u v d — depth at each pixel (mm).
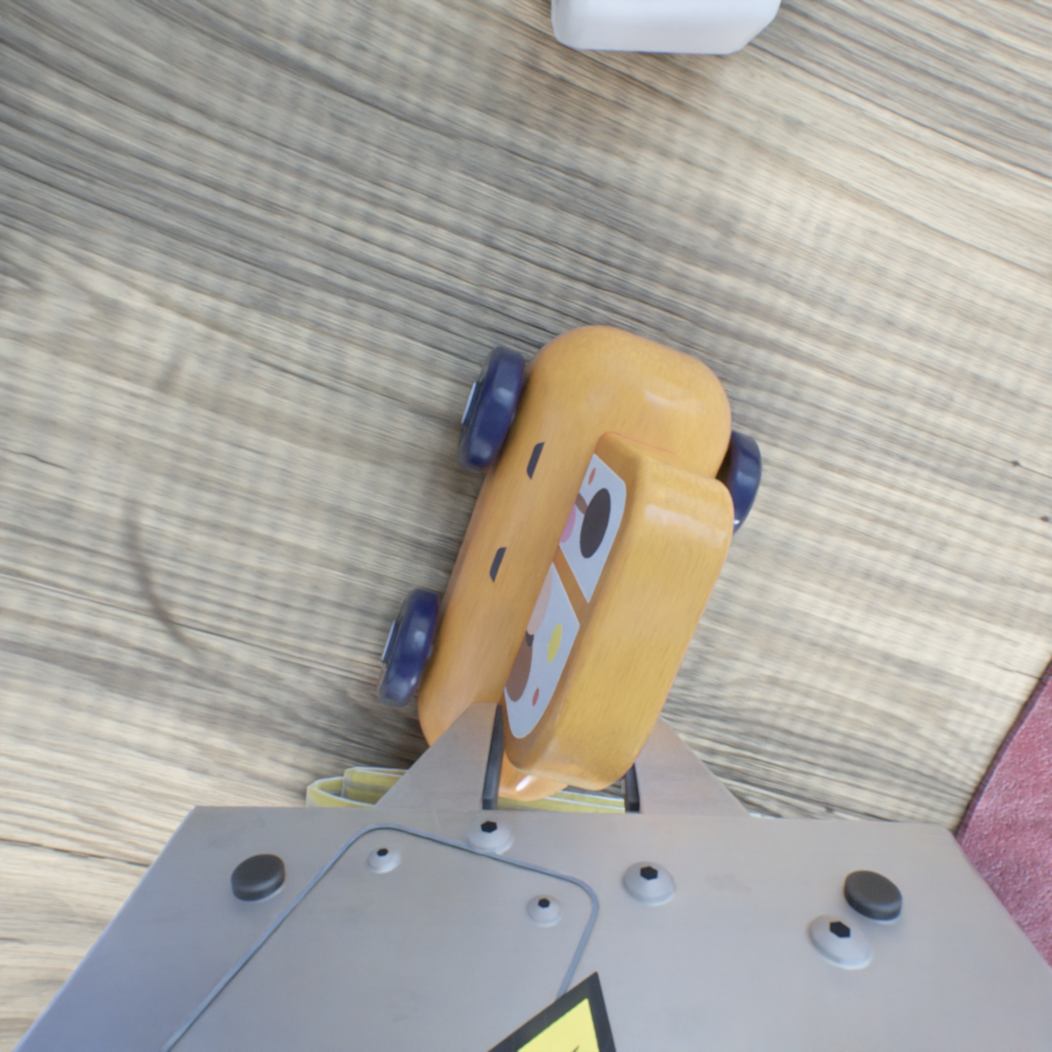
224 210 180
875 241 198
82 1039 77
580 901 90
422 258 187
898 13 185
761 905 90
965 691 237
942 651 232
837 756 239
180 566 201
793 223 194
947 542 223
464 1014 77
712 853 98
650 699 132
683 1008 78
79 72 171
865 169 193
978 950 85
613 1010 77
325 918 88
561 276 192
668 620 129
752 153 189
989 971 83
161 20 170
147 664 207
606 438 157
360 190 182
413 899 91
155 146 175
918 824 103
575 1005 78
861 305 202
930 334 206
